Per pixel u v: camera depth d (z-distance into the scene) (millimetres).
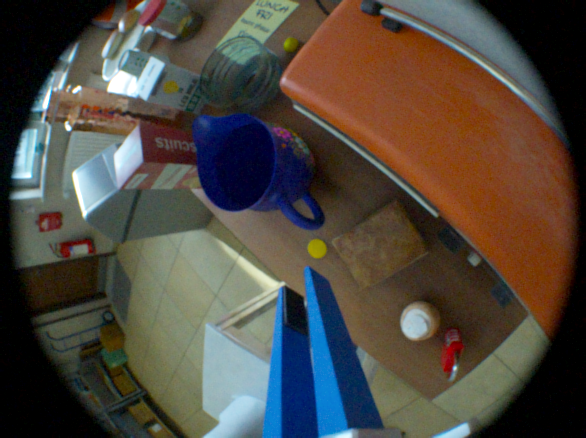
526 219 94
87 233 1855
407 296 282
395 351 291
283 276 358
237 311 643
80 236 1790
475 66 97
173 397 2237
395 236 254
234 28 362
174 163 260
